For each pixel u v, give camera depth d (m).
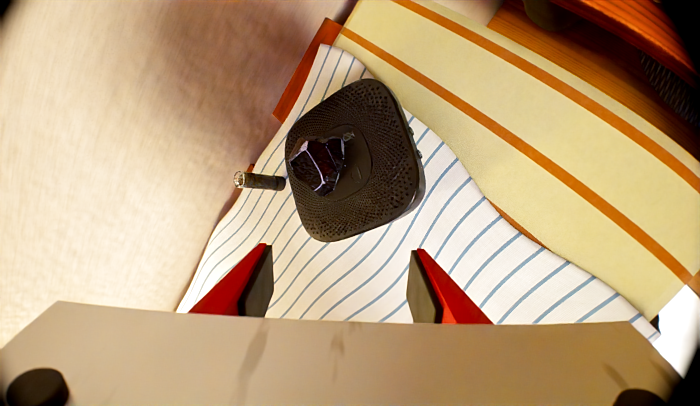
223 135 0.421
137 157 0.362
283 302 0.383
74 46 0.251
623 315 0.199
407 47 0.295
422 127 0.286
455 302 0.077
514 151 0.245
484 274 0.257
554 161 0.229
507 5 0.606
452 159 0.271
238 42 0.348
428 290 0.086
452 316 0.072
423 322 0.089
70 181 0.326
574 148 0.222
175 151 0.390
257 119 0.439
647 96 0.478
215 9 0.309
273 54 0.387
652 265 0.193
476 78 0.261
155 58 0.304
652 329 0.188
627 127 0.202
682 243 0.182
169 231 0.472
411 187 0.247
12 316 0.375
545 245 0.233
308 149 0.261
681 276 0.182
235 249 0.433
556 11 0.485
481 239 0.258
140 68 0.301
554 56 0.562
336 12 0.401
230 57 0.355
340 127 0.282
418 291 0.096
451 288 0.083
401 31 0.298
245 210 0.421
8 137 0.257
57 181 0.316
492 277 0.254
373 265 0.315
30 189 0.301
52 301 0.408
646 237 0.196
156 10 0.275
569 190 0.224
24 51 0.225
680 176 0.183
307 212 0.305
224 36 0.334
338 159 0.277
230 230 0.436
